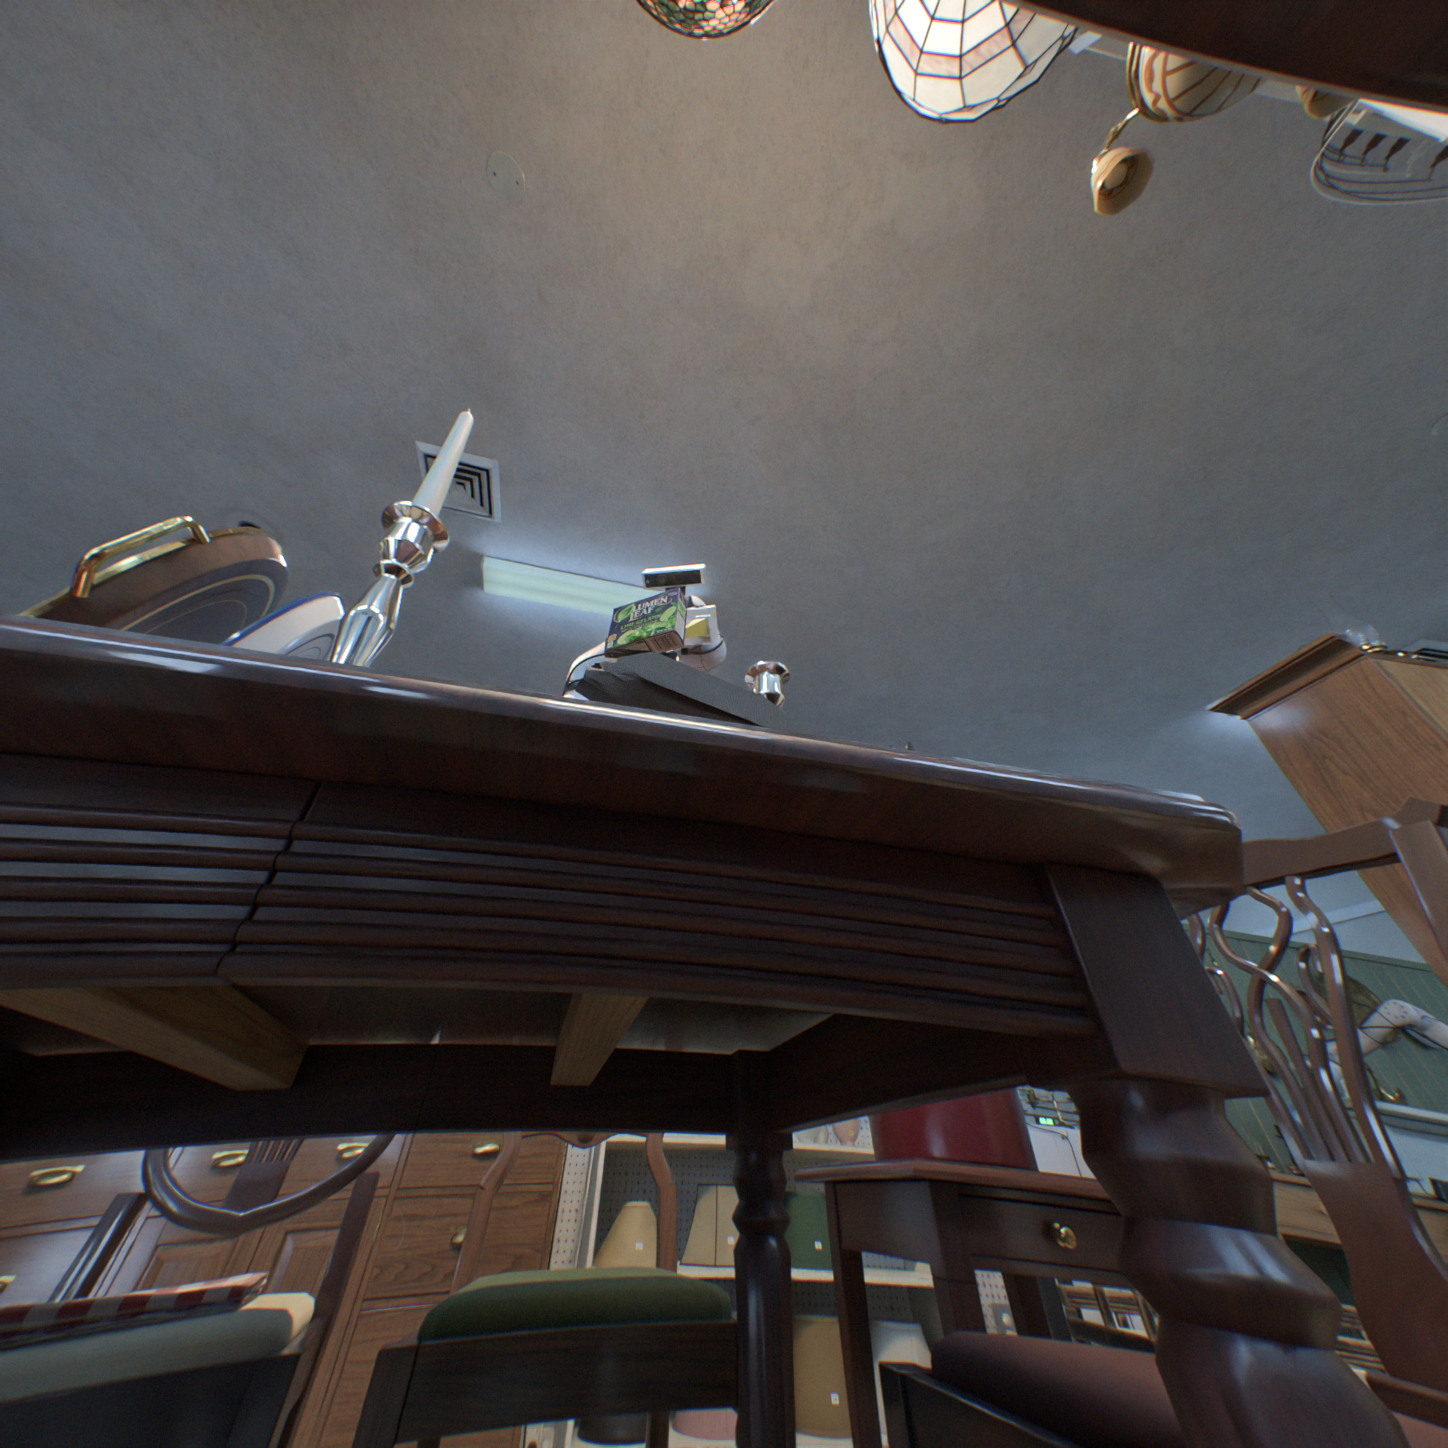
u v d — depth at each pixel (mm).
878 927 387
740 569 3520
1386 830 812
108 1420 818
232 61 2109
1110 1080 381
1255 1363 319
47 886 306
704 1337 940
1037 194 2269
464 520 3305
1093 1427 541
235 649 314
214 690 301
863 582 3586
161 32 2085
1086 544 3380
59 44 2131
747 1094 995
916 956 382
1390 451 3026
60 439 3079
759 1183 942
